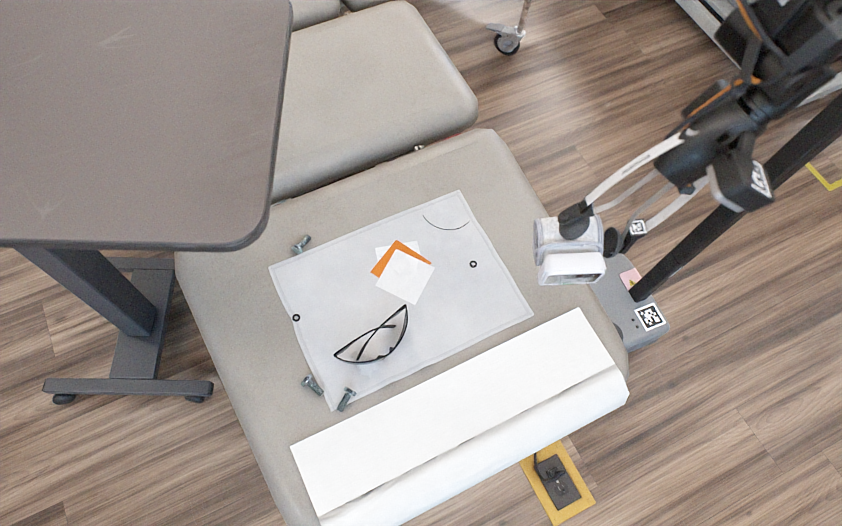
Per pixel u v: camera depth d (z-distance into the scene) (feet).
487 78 6.489
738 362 5.180
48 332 5.043
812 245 5.729
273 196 3.632
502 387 3.057
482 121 6.226
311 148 3.677
